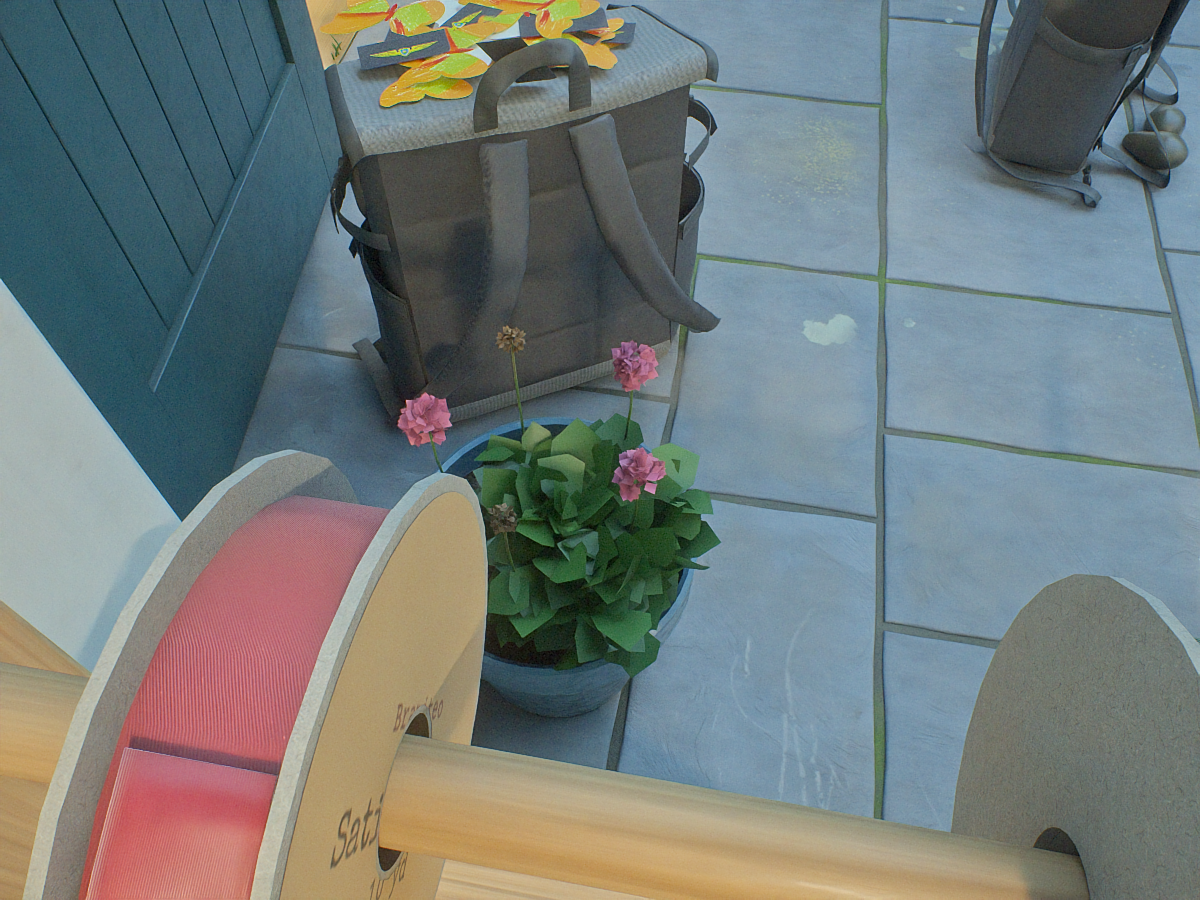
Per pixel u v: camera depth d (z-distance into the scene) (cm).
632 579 84.5
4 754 10.1
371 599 8.2
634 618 79.9
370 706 8.7
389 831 9.7
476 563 12.4
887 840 9.5
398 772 9.8
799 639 117.5
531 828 9.5
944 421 136.9
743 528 126.6
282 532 9.3
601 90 98.3
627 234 106.4
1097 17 144.4
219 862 7.4
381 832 9.7
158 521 51.8
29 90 84.8
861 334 146.3
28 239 83.9
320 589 8.6
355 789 8.6
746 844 9.4
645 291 113.9
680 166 111.7
